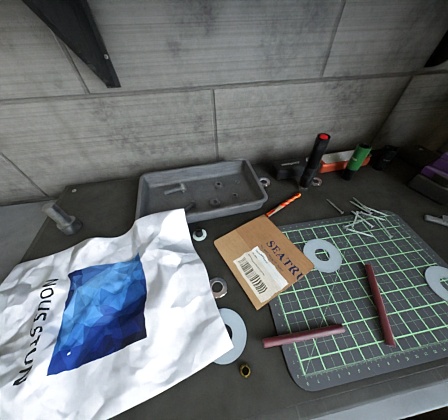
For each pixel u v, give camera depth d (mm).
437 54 380
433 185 379
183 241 319
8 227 420
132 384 199
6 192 450
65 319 251
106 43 289
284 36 320
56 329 241
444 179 358
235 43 316
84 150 407
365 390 208
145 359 210
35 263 305
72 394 205
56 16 200
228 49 320
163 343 223
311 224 351
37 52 283
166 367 214
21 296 261
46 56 288
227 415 194
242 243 322
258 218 357
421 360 219
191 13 280
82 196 412
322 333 230
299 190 415
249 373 212
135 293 268
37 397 193
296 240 328
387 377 212
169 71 329
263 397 203
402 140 547
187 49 311
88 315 244
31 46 277
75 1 240
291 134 467
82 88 325
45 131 366
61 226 334
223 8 282
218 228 351
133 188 428
